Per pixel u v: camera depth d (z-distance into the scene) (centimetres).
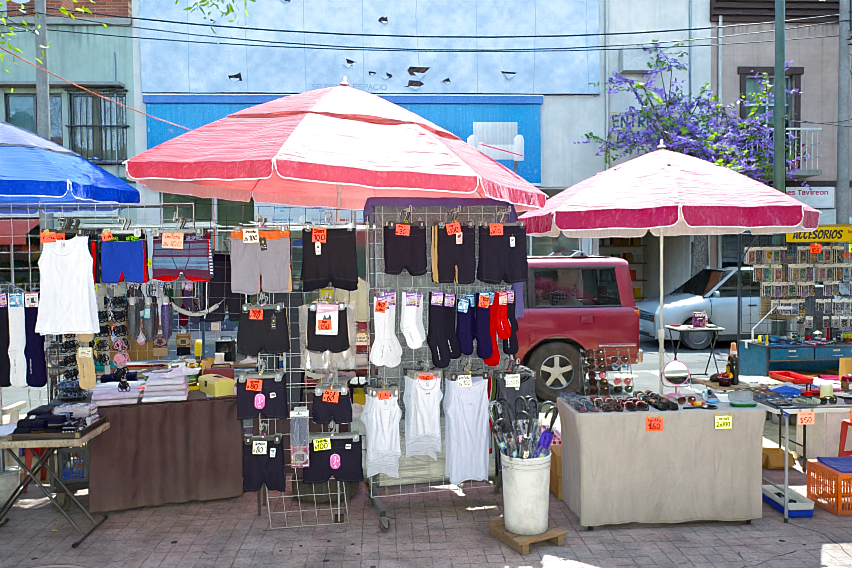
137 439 488.3
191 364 549.9
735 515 452.3
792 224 463.4
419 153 412.3
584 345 835.8
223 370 553.1
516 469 421.5
